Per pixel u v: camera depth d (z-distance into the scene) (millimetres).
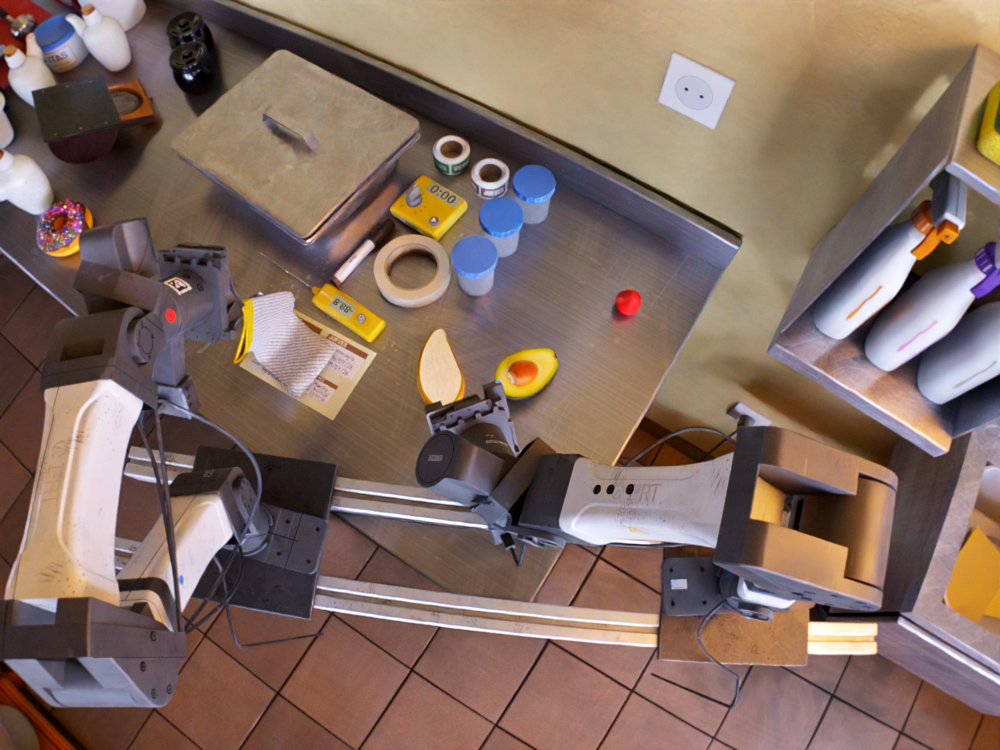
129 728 1410
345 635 1523
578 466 513
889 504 367
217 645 1503
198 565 535
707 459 1647
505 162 1000
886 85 559
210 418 840
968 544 868
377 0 880
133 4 1102
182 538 518
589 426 846
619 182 906
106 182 985
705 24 630
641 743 1440
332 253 935
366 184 904
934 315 606
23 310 1831
